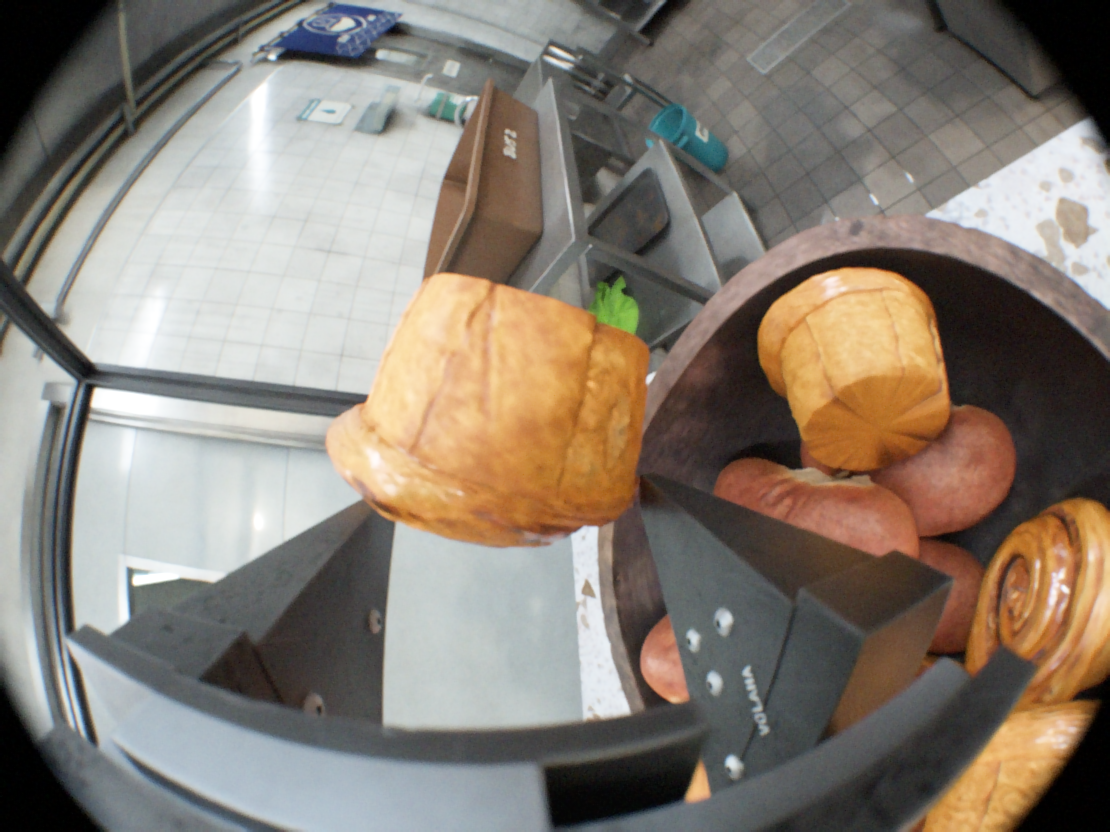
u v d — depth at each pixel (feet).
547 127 2.207
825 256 0.434
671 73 5.065
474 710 2.355
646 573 0.817
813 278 0.459
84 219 1.251
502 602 2.786
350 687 0.191
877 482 0.513
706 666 0.224
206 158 2.111
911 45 1.397
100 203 1.364
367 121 3.253
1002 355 0.312
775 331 0.534
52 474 1.025
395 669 2.203
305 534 0.241
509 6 5.482
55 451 1.075
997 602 0.265
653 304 2.930
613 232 3.485
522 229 1.937
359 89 3.336
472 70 5.026
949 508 0.395
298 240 2.537
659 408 0.708
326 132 2.930
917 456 0.446
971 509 0.363
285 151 2.622
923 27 1.129
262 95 2.563
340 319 2.589
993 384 0.357
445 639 2.468
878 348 0.357
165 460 1.743
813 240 0.448
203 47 1.822
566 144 1.994
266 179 2.462
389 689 2.122
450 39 4.965
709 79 4.265
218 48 2.099
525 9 5.606
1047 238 0.262
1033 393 0.268
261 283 2.292
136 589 3.194
